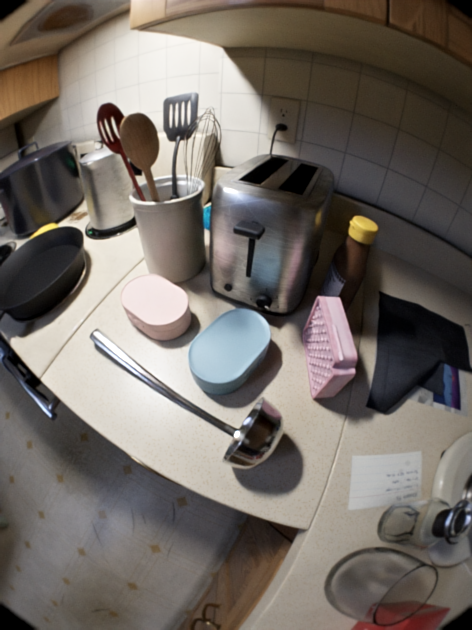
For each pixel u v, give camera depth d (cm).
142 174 61.8
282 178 31.3
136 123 19.7
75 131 63.1
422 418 28.1
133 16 11.9
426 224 46.4
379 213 49.0
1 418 92.3
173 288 37.4
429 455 24.1
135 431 26.9
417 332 38.2
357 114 36.4
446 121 25.6
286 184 32.4
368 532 18.3
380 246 54.9
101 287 42.4
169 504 84.7
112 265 46.5
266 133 48.9
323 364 28.8
